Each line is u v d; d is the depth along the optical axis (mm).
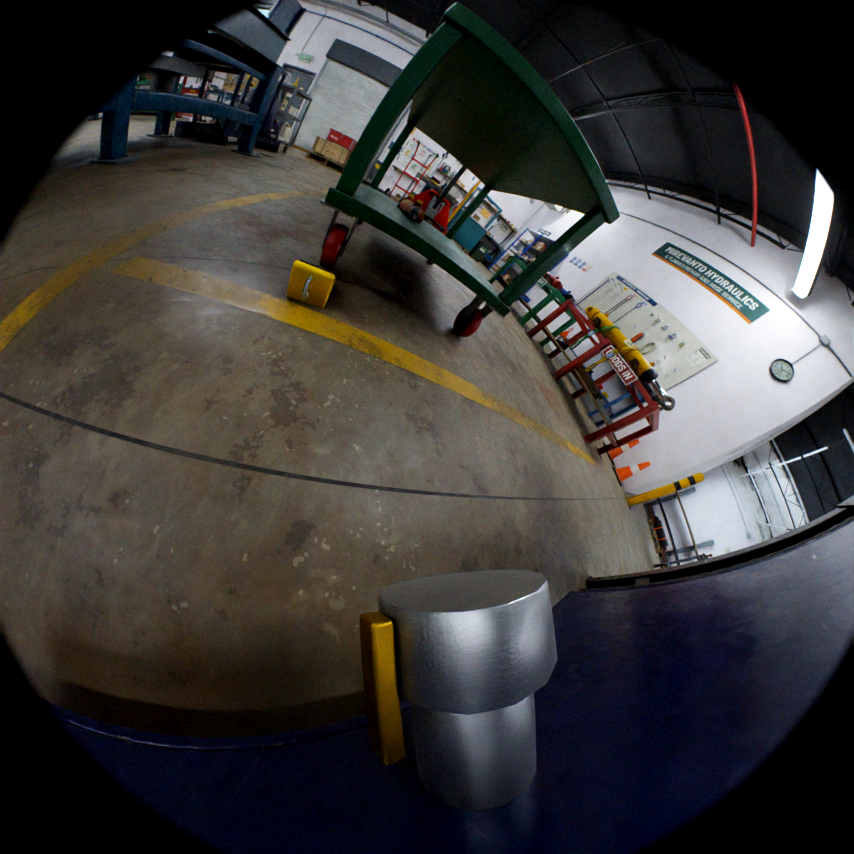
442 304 787
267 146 914
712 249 1119
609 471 1771
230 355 213
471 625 54
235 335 226
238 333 230
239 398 204
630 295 2316
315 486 223
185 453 145
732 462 3844
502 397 677
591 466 1192
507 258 4772
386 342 428
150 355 139
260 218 365
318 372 293
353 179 238
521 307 4545
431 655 52
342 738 55
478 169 568
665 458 1856
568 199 347
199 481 147
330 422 271
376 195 501
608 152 1634
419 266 921
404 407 372
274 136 889
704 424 1492
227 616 112
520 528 419
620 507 1480
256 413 212
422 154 3120
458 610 58
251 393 216
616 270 2571
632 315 2344
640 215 1993
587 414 2461
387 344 427
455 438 420
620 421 1195
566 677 92
